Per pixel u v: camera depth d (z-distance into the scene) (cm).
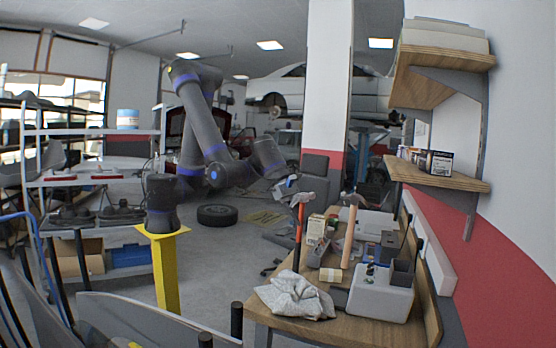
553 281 17.1
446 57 44.6
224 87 1186.0
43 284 151.7
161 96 831.2
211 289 226.8
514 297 26.4
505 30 33.4
